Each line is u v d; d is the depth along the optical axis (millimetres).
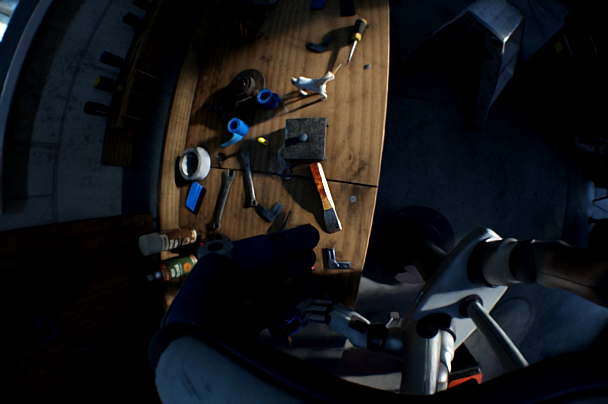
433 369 249
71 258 307
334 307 431
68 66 212
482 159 1148
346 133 533
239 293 97
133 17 289
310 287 123
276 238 101
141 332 551
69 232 321
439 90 1187
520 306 1084
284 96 570
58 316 250
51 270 256
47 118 211
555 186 945
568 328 828
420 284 1331
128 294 514
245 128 591
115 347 429
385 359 1433
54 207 282
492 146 1115
